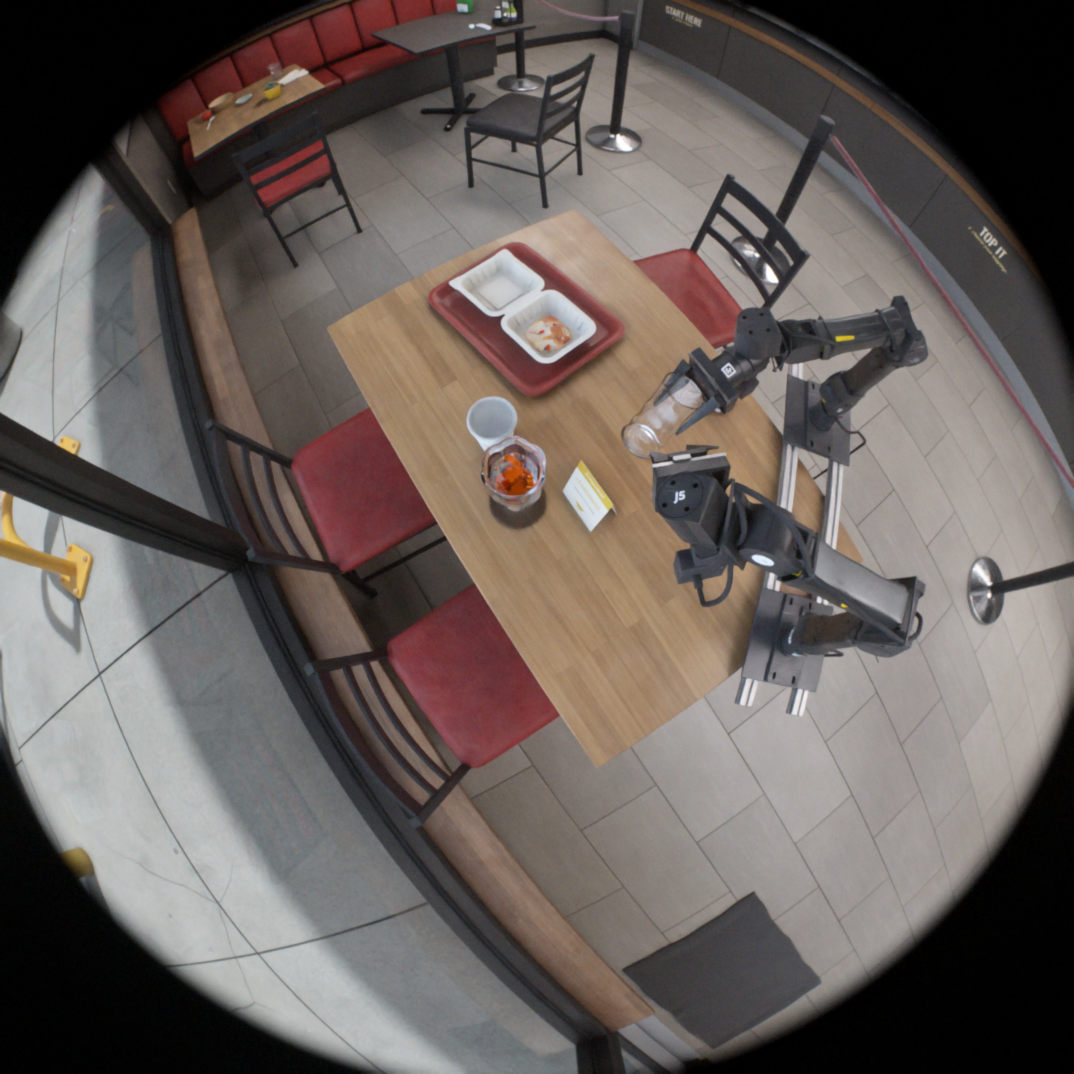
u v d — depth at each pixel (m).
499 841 1.161
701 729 1.638
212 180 2.178
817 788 1.558
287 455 1.898
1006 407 1.921
